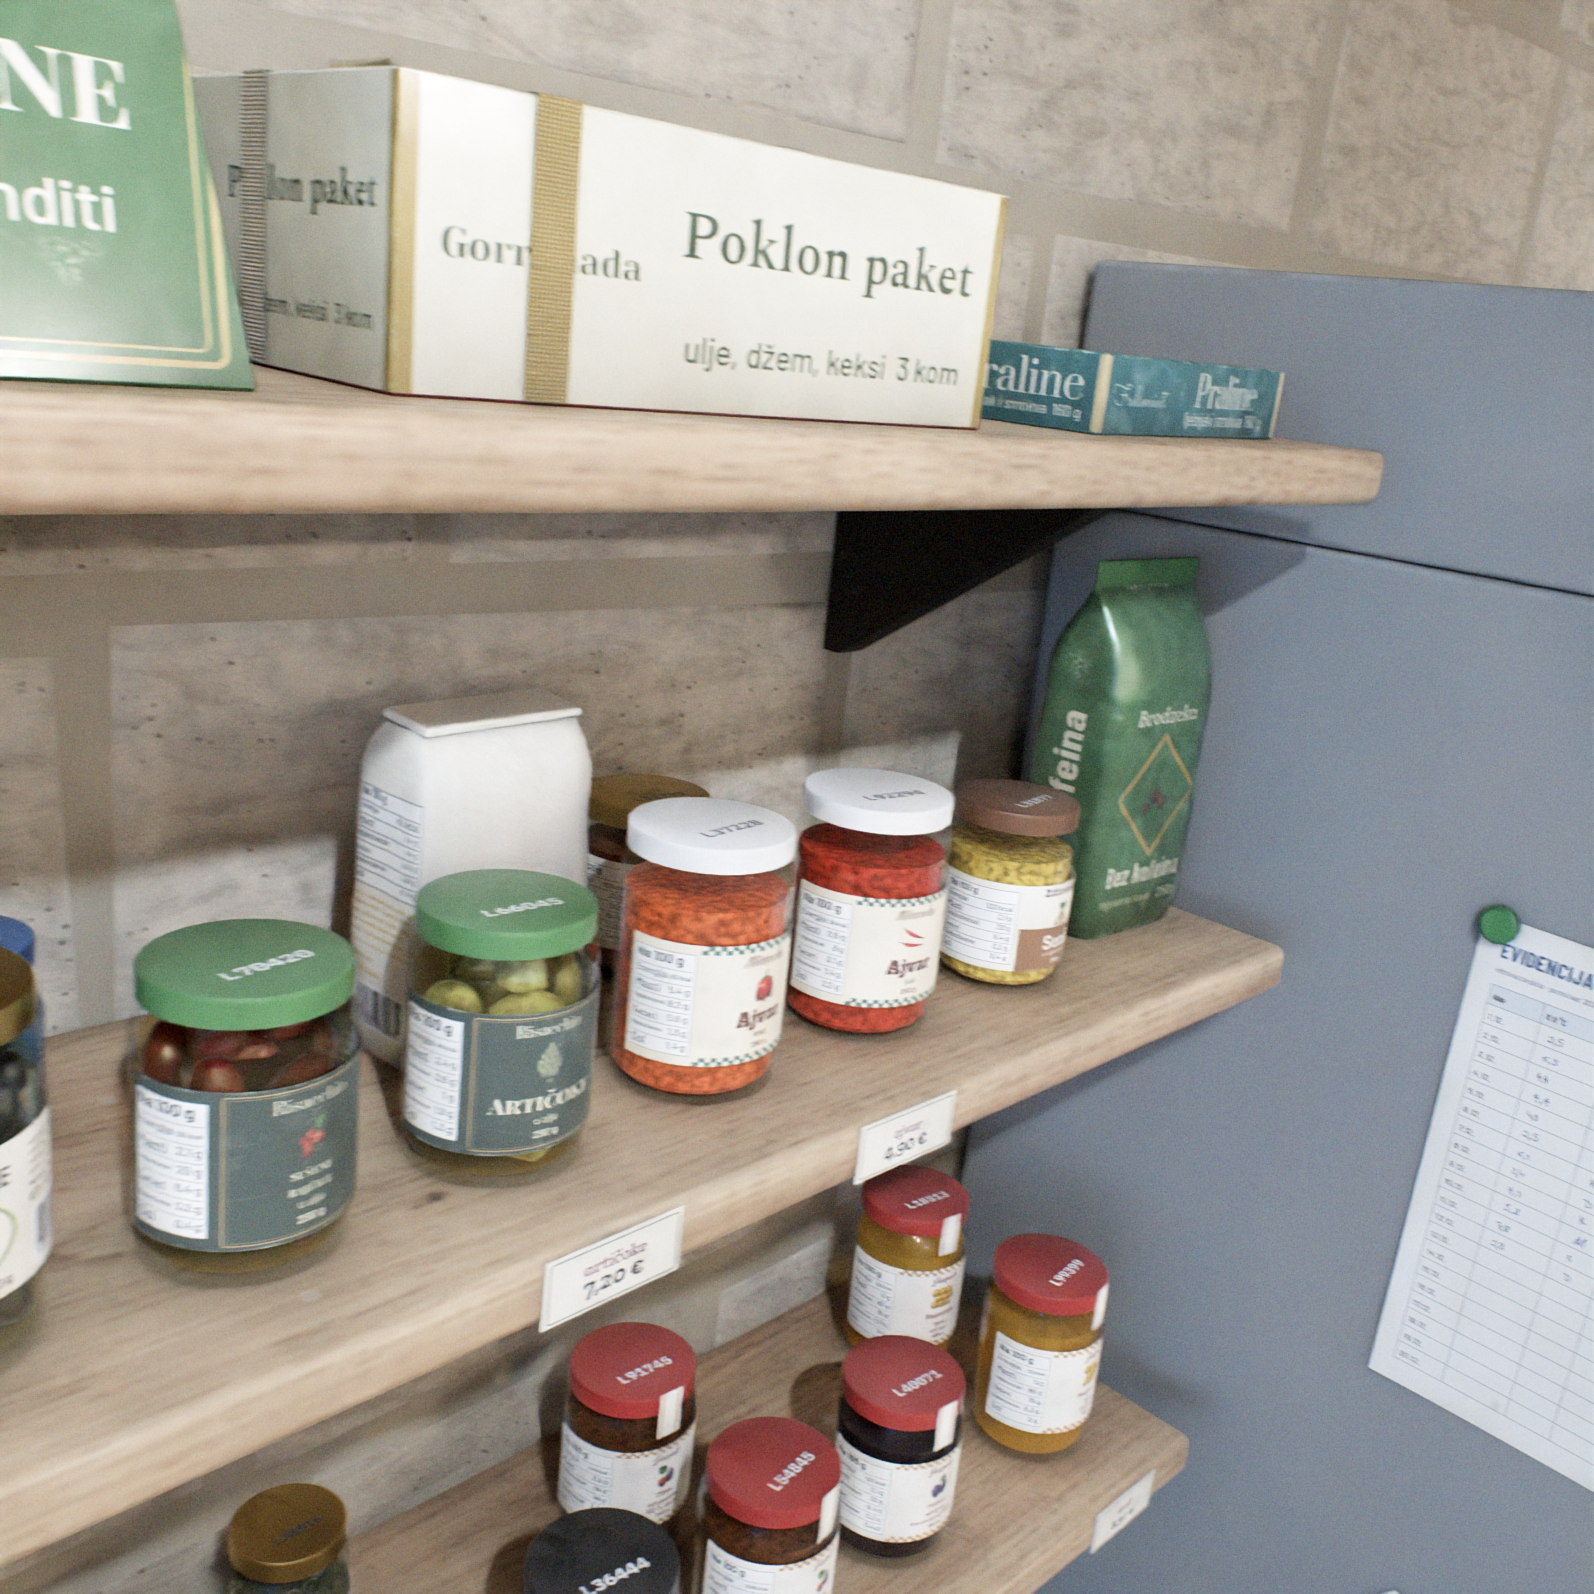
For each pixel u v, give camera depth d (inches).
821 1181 25.61
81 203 15.10
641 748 33.76
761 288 21.50
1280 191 46.28
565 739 26.39
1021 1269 38.11
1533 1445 36.04
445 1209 22.42
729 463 20.06
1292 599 37.46
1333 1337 39.22
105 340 15.41
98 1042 26.01
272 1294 20.21
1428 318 34.52
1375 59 48.02
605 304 19.91
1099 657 33.79
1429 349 34.58
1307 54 45.40
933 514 34.16
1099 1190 43.56
